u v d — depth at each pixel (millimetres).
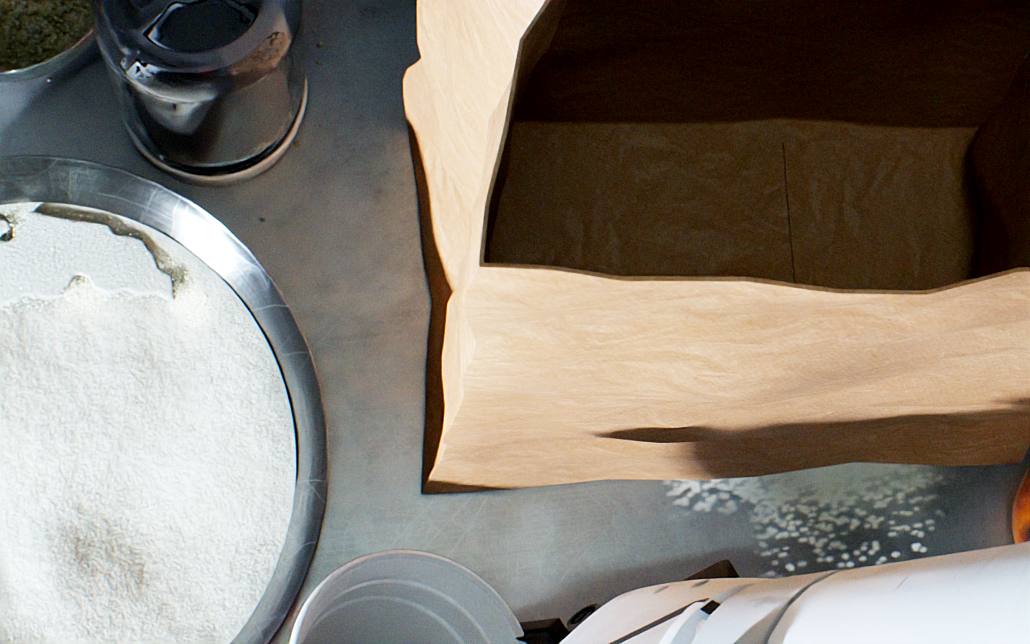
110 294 658
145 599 639
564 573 702
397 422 697
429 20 591
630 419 560
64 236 656
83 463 645
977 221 795
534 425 568
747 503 733
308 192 710
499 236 726
